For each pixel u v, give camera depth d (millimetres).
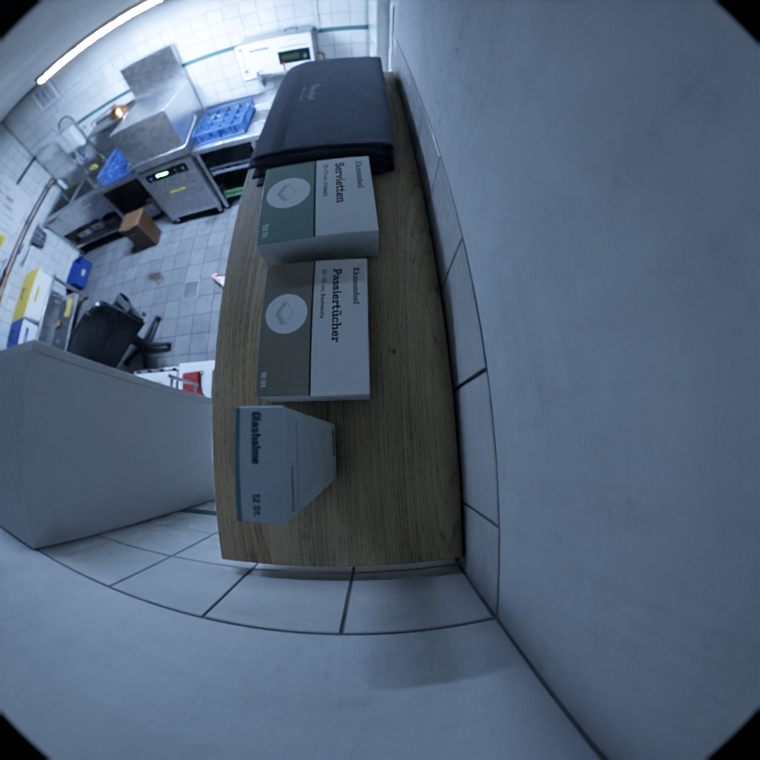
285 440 167
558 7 51
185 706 89
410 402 384
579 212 114
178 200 2414
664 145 52
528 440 193
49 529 251
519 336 201
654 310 81
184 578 295
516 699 107
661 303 77
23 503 217
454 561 377
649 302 83
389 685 144
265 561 338
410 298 414
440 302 413
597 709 59
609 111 69
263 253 384
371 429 377
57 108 977
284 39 1274
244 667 152
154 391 619
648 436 86
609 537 102
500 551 232
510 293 208
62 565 210
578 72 72
